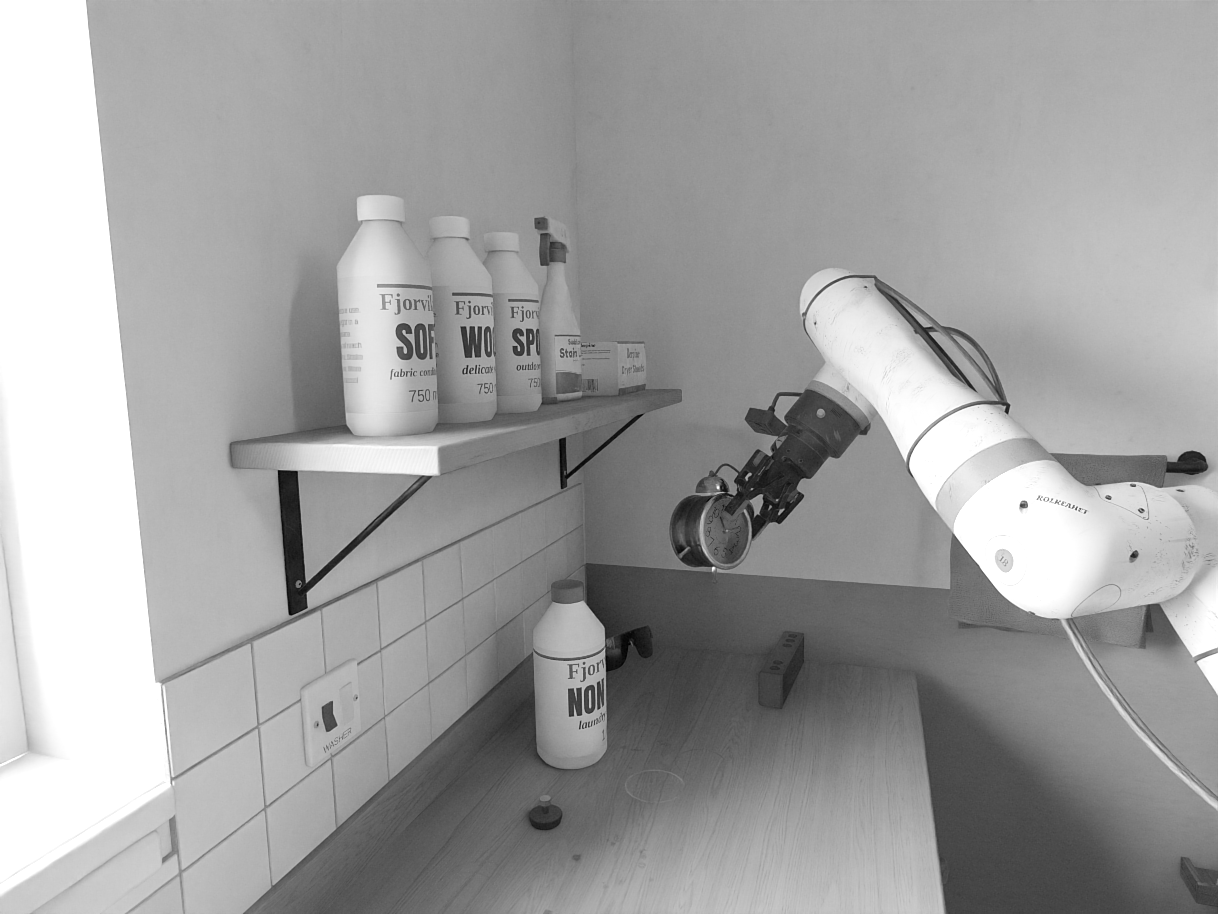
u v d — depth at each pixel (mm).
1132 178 1247
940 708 1449
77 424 642
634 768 1117
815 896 850
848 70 1358
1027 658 1390
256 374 752
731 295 1473
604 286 1550
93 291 617
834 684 1379
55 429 651
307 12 808
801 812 1003
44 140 613
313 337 828
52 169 614
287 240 788
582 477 1609
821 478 1464
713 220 1465
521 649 1324
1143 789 1358
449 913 836
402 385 735
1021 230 1306
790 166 1409
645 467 1572
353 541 772
